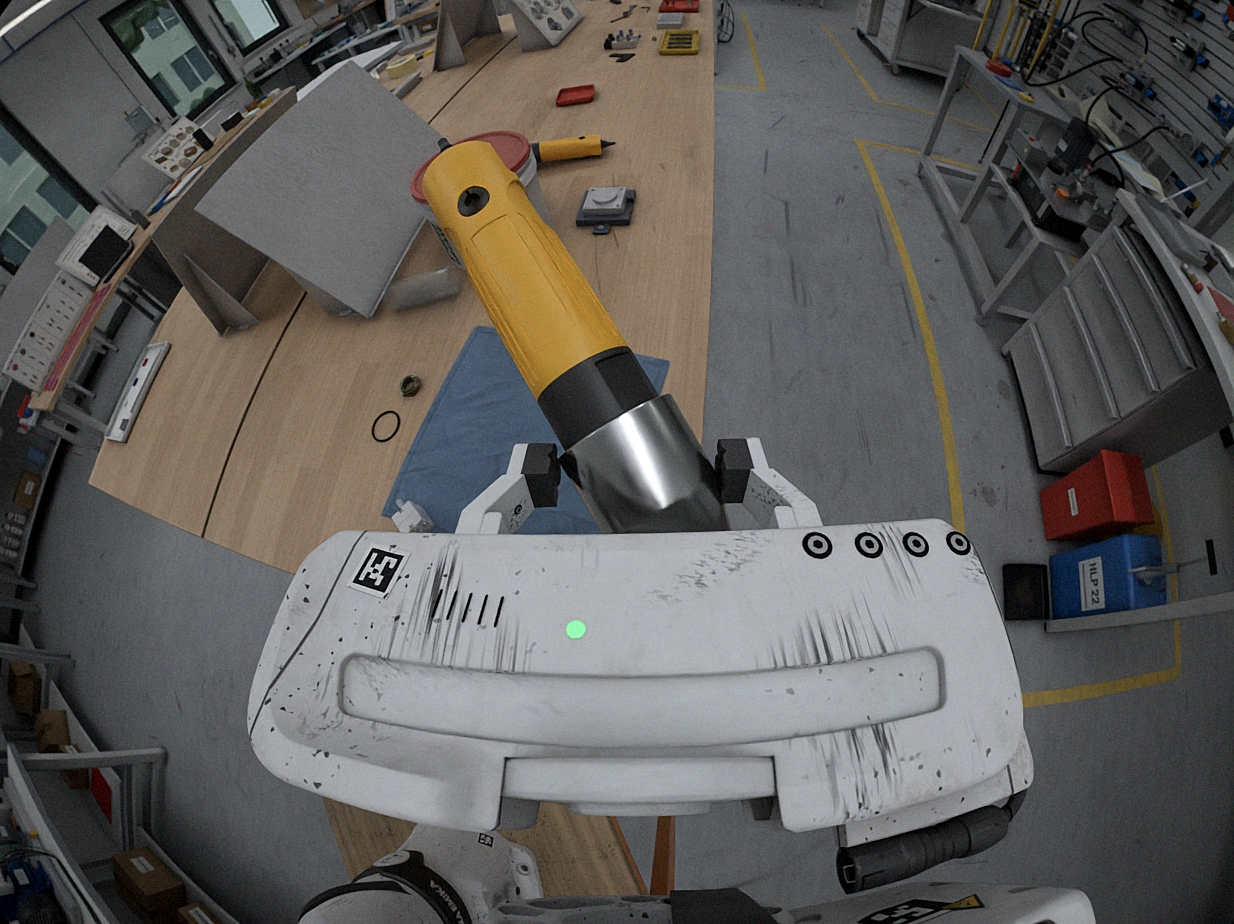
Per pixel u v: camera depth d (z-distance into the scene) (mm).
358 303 577
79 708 1222
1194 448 1036
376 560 106
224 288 626
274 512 499
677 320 523
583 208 594
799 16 3147
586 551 107
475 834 345
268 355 623
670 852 526
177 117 2390
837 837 68
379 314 606
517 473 140
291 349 616
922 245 1611
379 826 370
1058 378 1023
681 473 135
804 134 2025
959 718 67
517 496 141
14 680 995
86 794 858
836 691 79
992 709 67
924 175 1818
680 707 81
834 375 1415
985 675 73
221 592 1398
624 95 799
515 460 145
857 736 70
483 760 70
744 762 64
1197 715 646
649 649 88
